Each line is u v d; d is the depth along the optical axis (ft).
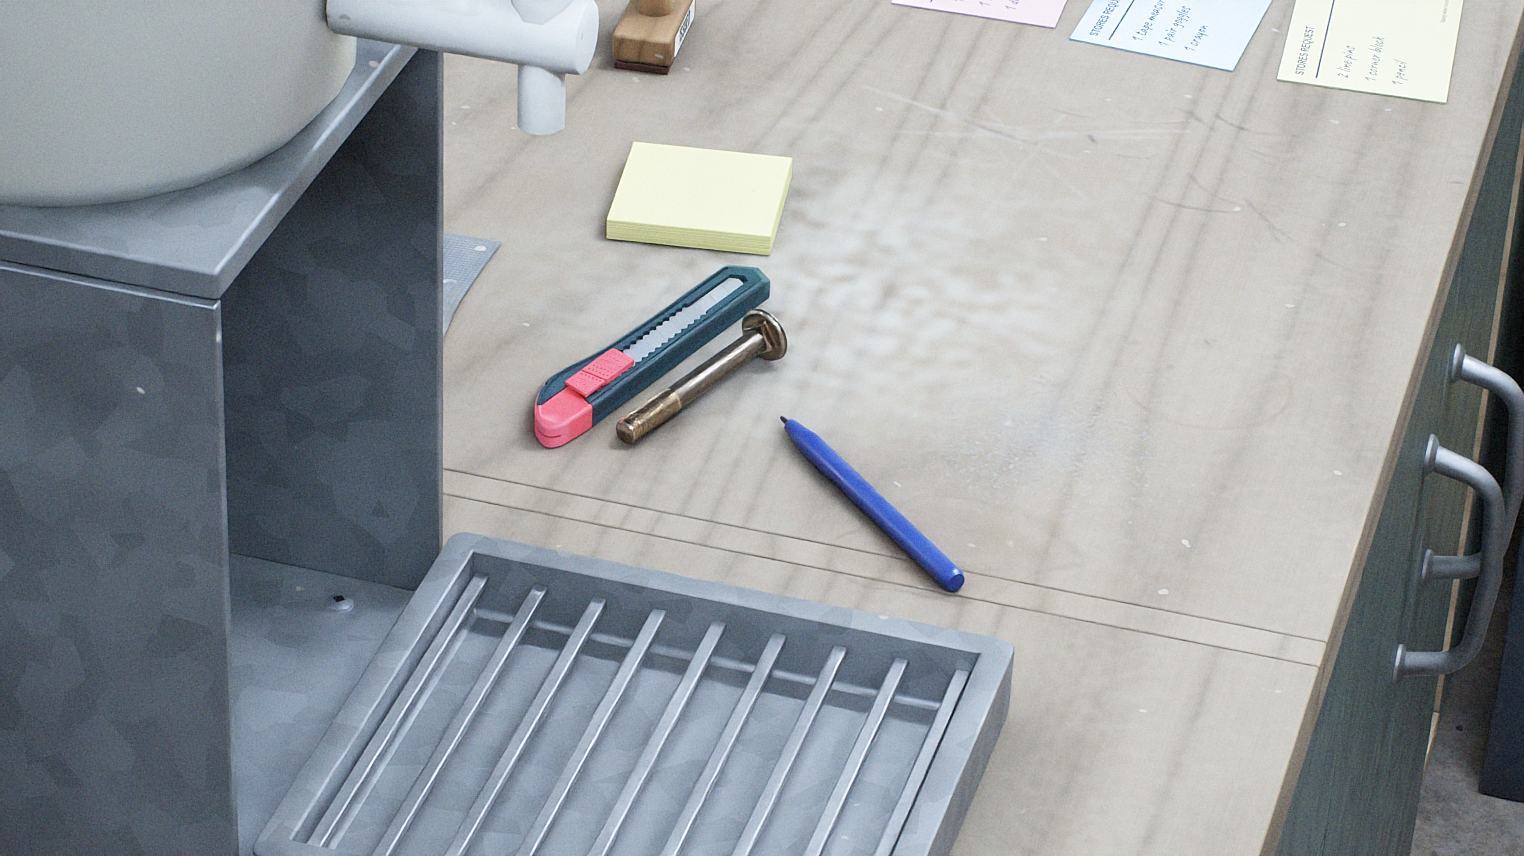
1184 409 6.116
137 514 4.775
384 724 5.268
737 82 6.900
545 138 6.714
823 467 5.908
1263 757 5.419
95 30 4.550
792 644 5.474
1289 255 6.504
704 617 5.491
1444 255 6.525
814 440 5.940
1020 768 5.379
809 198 6.588
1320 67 7.026
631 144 6.709
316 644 5.517
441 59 5.211
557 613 5.555
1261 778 5.382
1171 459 6.003
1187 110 6.886
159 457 4.725
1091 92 6.923
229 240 4.643
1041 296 6.367
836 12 7.125
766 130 6.767
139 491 4.757
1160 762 5.402
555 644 5.538
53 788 5.024
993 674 5.356
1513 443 7.280
